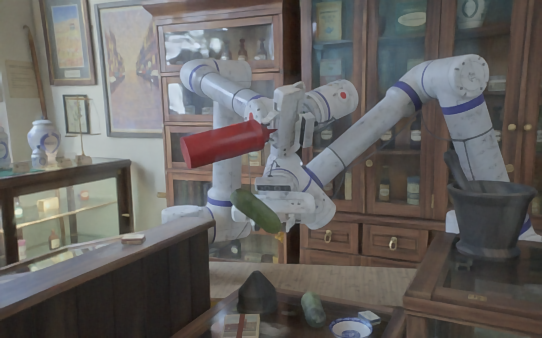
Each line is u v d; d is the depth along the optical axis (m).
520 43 2.079
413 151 2.355
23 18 3.577
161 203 3.414
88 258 1.137
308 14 2.454
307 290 1.790
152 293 1.259
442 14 2.188
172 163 2.930
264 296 1.331
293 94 1.157
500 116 2.387
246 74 1.838
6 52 3.473
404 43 2.513
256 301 1.326
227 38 2.972
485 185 1.274
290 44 2.584
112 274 1.131
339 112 1.278
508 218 1.127
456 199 1.184
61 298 1.009
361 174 2.450
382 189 2.552
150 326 1.261
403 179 2.633
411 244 2.356
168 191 2.975
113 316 1.147
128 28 3.285
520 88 2.096
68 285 1.000
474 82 1.357
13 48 3.516
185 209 1.905
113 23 3.332
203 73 1.660
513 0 2.071
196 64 1.713
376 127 1.469
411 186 2.479
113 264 1.105
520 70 2.093
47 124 3.064
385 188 2.544
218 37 2.998
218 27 2.649
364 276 1.922
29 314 0.949
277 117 1.174
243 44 2.931
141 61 3.283
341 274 1.947
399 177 2.641
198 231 1.397
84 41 3.466
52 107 3.715
